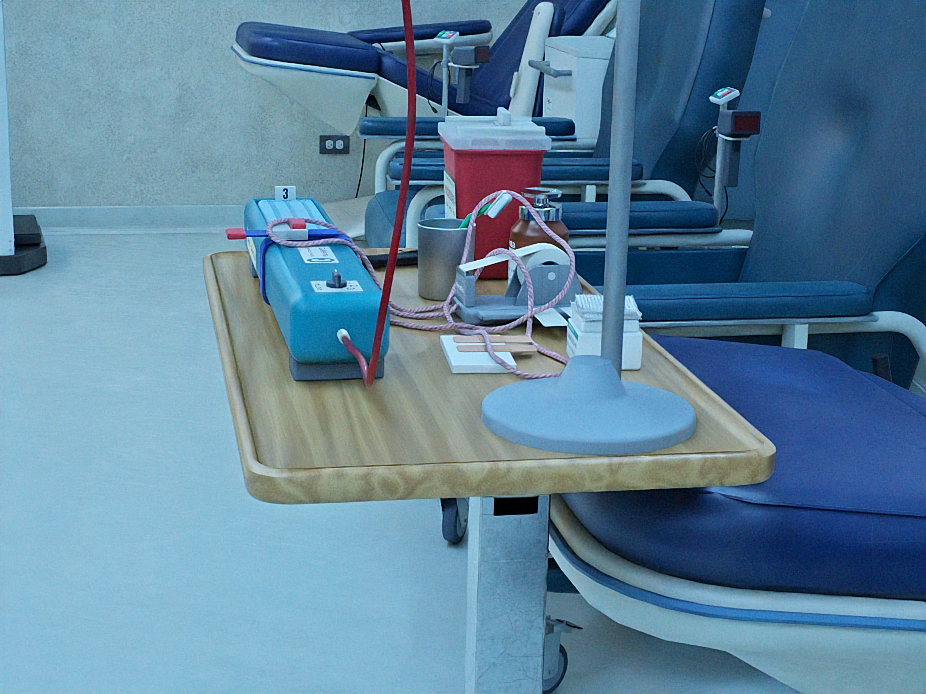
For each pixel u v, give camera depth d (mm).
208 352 4816
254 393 1388
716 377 1727
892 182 2769
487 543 1257
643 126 4083
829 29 3120
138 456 3928
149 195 6420
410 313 1642
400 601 3165
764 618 1391
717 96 3718
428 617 3098
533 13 6036
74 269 5803
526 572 1269
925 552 1421
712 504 1392
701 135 3881
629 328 1474
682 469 1240
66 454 3929
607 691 2828
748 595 1398
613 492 1434
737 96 3859
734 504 1393
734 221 4877
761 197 3277
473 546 1279
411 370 1466
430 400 1381
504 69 5927
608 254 1308
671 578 1410
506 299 1661
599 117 4699
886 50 2881
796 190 3112
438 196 3894
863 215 2836
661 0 4157
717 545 1389
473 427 1314
